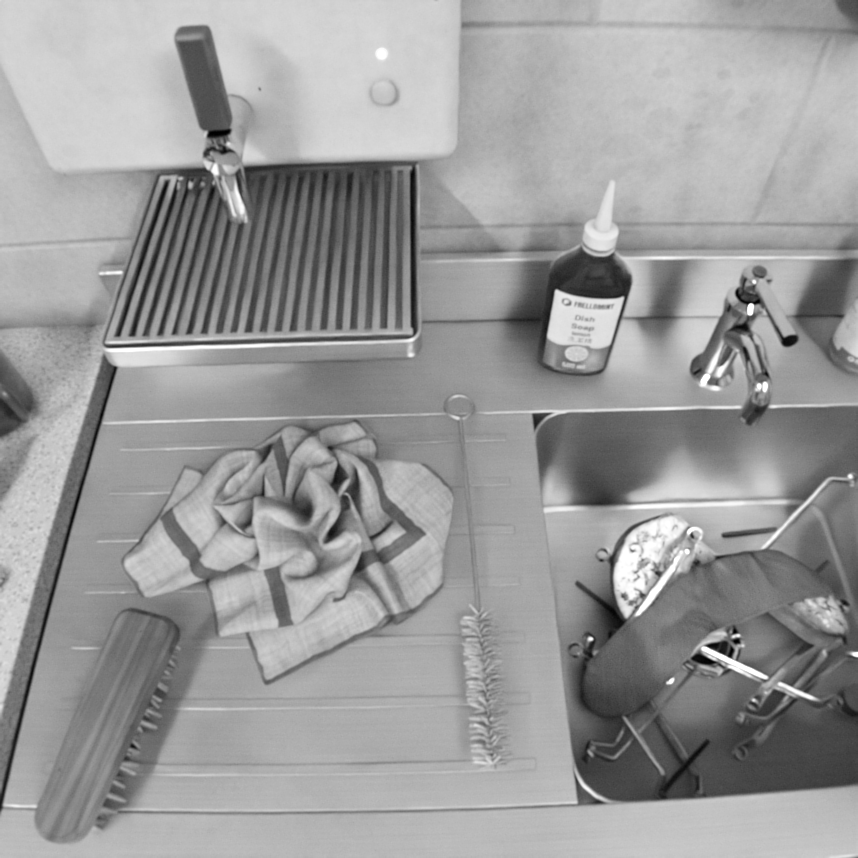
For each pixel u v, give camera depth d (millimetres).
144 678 526
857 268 728
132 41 408
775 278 740
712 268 727
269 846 500
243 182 439
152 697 547
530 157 629
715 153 627
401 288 560
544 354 728
